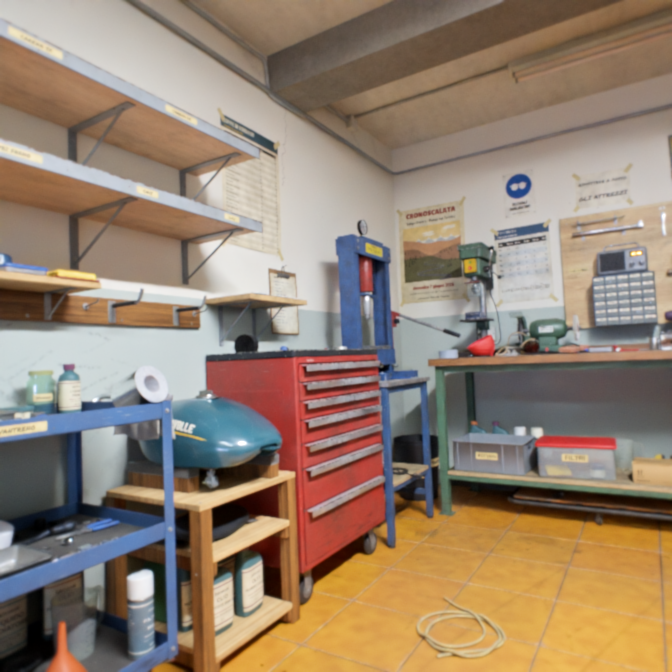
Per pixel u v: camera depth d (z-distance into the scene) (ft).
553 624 5.649
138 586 4.375
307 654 5.275
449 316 11.958
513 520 9.192
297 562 6.028
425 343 12.255
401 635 5.558
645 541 7.938
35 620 4.945
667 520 8.847
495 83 9.873
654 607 5.923
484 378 11.503
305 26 7.950
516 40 8.538
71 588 4.875
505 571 7.068
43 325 5.188
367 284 9.395
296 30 8.037
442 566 7.325
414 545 8.184
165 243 6.580
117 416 4.132
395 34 7.414
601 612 5.862
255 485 5.504
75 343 5.465
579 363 8.575
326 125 10.209
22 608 4.522
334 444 6.691
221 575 5.326
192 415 5.342
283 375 6.306
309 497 6.287
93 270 5.697
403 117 11.115
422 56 7.755
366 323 11.128
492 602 6.206
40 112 5.168
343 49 7.874
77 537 4.494
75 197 4.931
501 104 10.720
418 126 11.582
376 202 11.927
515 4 6.683
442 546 8.094
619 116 10.209
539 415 10.878
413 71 8.153
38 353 5.129
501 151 11.409
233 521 5.601
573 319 9.562
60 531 4.577
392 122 11.329
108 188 4.649
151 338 6.303
